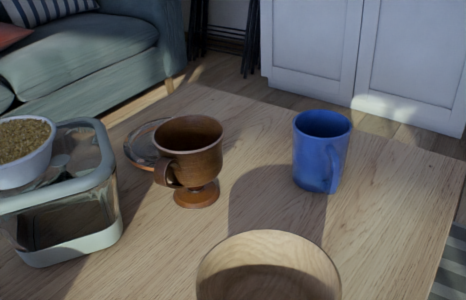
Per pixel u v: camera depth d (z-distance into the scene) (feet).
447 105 4.379
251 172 1.936
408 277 1.360
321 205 1.713
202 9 7.458
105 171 1.334
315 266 1.239
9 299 1.332
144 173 1.961
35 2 4.358
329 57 5.016
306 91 5.724
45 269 1.452
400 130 4.879
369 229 1.575
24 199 1.213
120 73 4.548
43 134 1.323
